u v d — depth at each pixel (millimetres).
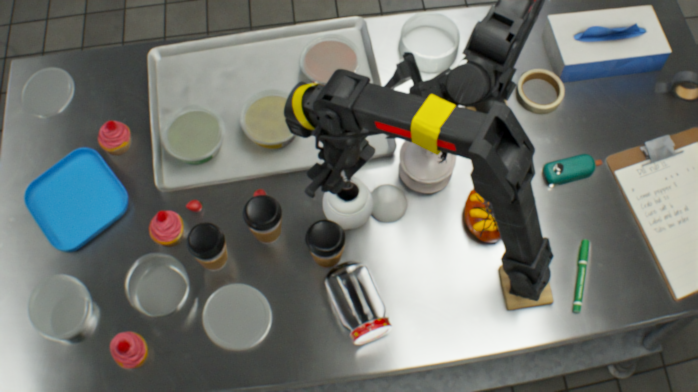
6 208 1338
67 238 1317
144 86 1510
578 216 1414
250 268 1320
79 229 1329
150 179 1399
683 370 2103
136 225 1346
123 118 1467
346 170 1310
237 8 2736
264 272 1318
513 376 1843
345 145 1168
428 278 1332
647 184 1452
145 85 1512
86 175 1391
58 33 2631
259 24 2703
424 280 1330
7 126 1436
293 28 1584
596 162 1466
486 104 1471
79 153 1405
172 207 1372
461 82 1190
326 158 1220
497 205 1082
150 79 1491
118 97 1492
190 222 1359
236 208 1381
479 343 1271
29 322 1222
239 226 1362
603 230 1400
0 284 1254
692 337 2161
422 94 1194
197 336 1243
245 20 2709
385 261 1345
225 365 1220
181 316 1260
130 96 1495
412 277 1331
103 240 1324
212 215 1370
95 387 1173
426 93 1201
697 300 1329
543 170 1443
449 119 1014
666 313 1314
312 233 1253
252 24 2701
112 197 1371
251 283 1305
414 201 1413
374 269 1335
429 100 1034
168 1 2737
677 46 1650
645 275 1354
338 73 1103
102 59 1540
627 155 1488
